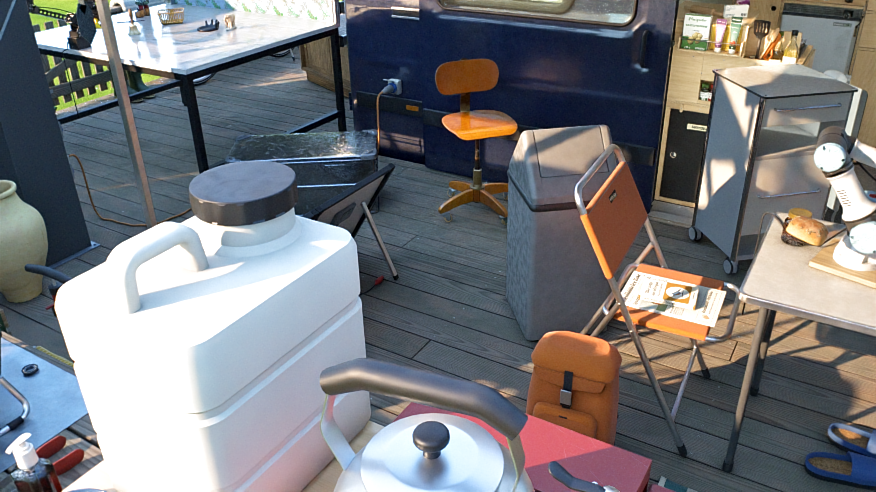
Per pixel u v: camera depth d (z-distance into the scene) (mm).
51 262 3660
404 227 3957
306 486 762
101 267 680
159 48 4289
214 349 589
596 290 2940
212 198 669
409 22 4390
